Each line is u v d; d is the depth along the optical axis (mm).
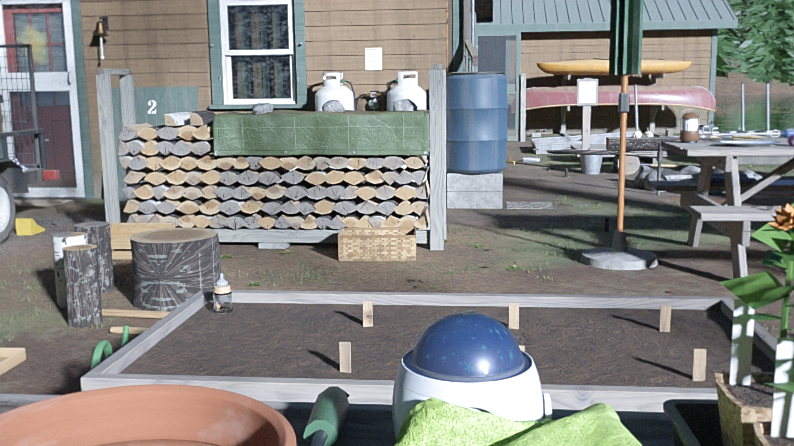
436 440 551
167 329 2569
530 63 17663
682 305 2774
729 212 4546
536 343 2442
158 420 426
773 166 10864
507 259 5468
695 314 2725
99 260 4689
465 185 7614
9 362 3477
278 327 2631
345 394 736
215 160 5878
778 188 5636
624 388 1978
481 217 7146
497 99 7464
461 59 8031
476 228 6621
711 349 2374
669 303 2777
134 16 8313
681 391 1954
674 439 645
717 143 5280
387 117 5664
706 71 17328
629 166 10174
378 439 698
